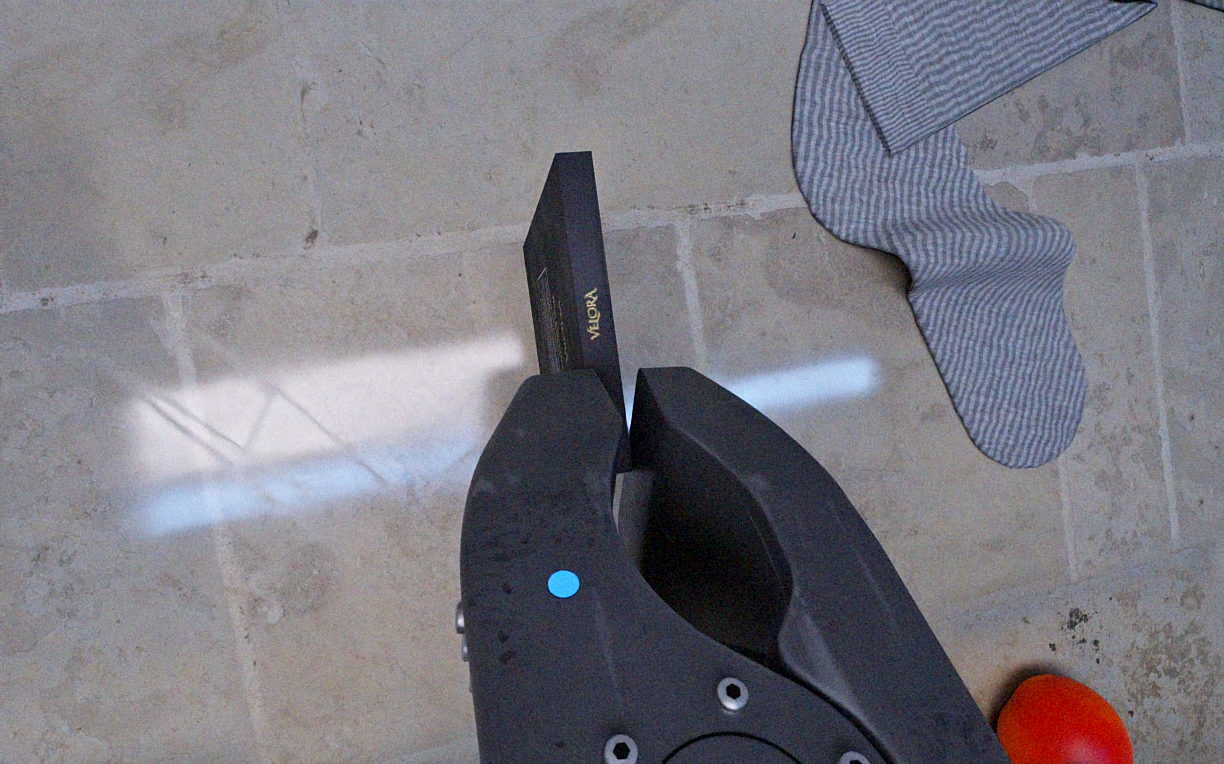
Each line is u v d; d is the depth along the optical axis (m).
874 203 0.316
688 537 0.138
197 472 0.263
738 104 0.305
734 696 0.082
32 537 0.252
